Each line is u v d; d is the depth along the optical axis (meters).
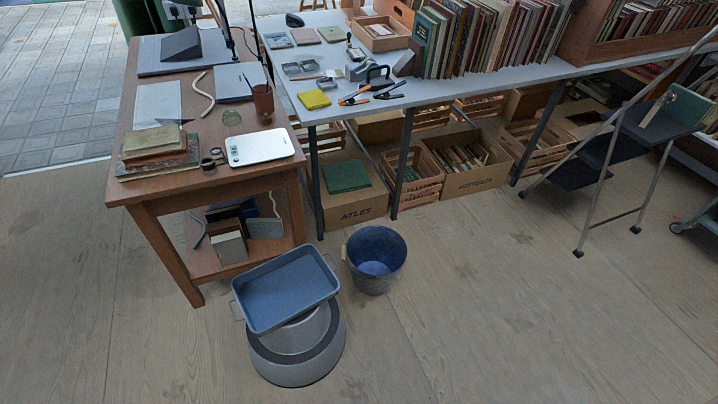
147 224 1.169
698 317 1.648
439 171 1.977
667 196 2.221
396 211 1.959
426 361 1.471
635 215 2.097
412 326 1.575
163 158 1.109
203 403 1.338
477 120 2.766
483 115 2.804
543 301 1.681
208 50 1.710
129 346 1.477
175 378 1.396
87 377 1.389
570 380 1.435
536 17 1.484
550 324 1.601
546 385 1.419
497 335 1.558
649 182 2.310
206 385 1.382
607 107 2.688
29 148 2.365
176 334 1.518
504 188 2.227
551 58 1.718
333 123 2.577
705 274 1.817
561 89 1.741
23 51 3.371
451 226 1.993
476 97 2.588
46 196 2.061
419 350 1.502
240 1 4.565
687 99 1.506
